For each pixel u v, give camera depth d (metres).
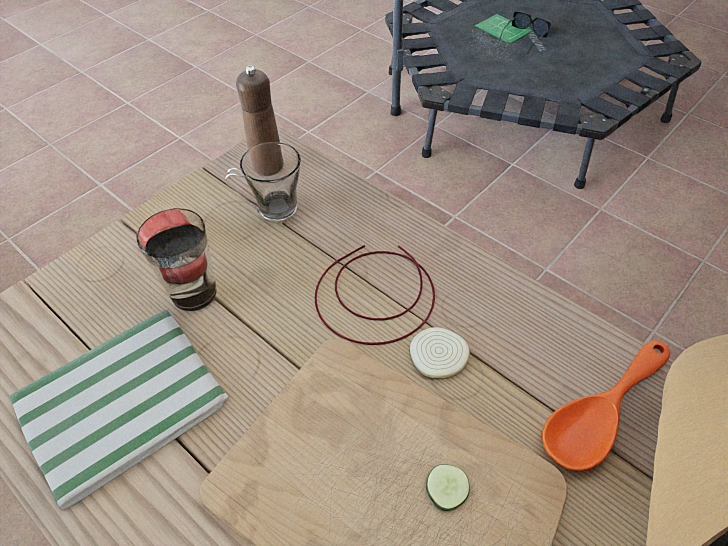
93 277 0.836
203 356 0.751
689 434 0.515
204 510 0.631
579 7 2.492
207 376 0.716
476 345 0.754
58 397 0.702
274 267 0.841
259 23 2.965
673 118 2.424
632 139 2.345
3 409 0.710
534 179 2.210
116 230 0.892
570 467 0.635
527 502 0.612
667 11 2.965
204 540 0.612
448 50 2.300
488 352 0.748
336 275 0.830
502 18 2.440
